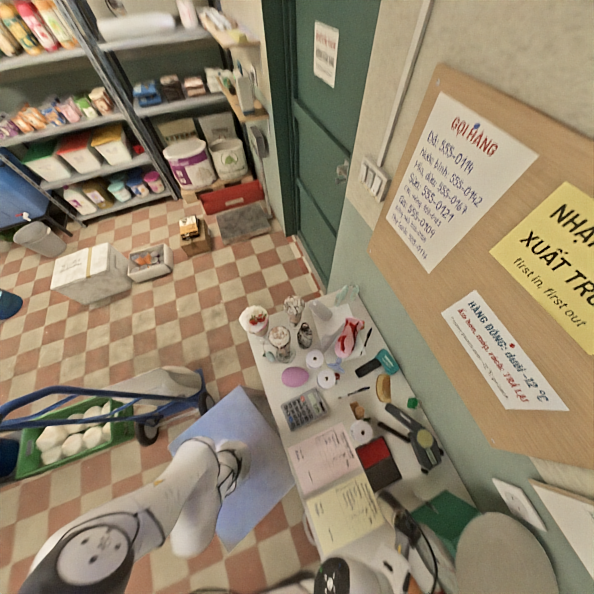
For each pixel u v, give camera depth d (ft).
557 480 1.152
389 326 2.569
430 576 1.755
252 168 7.921
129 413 4.421
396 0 1.080
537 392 1.092
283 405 2.412
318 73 2.759
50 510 3.679
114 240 6.890
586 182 0.689
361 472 2.144
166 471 1.481
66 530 0.876
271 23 2.786
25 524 3.564
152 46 5.217
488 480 1.722
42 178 5.948
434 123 1.132
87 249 5.434
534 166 0.808
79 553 0.669
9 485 3.827
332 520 1.949
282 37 2.951
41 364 4.965
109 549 0.719
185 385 4.117
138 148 6.360
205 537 1.442
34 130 4.883
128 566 0.729
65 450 3.803
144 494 1.200
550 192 0.791
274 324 2.907
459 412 1.829
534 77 0.733
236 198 7.266
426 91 1.103
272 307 5.777
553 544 1.292
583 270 0.773
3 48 3.740
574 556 1.175
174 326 5.494
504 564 1.320
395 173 1.560
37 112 4.783
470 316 1.370
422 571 1.773
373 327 2.896
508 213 0.961
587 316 0.804
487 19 0.786
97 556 0.682
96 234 7.029
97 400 4.250
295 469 2.148
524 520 1.470
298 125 4.008
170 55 5.485
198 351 5.203
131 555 0.764
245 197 7.374
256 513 2.373
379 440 2.244
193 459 1.593
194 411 4.270
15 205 5.589
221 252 6.623
